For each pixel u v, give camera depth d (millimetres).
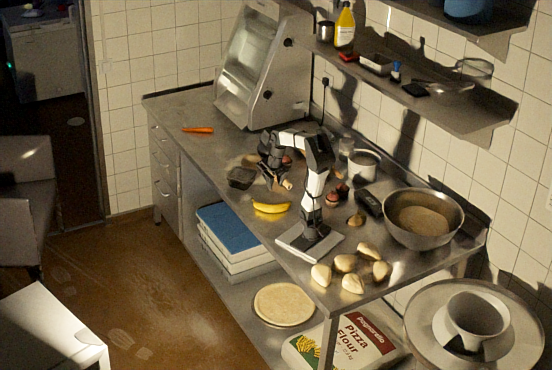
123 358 2985
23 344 2022
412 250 2323
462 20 1996
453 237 2373
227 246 3094
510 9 2033
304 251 2343
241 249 3071
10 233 3126
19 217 3091
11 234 3129
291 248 2377
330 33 2840
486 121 2107
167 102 3626
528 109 2032
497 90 2156
